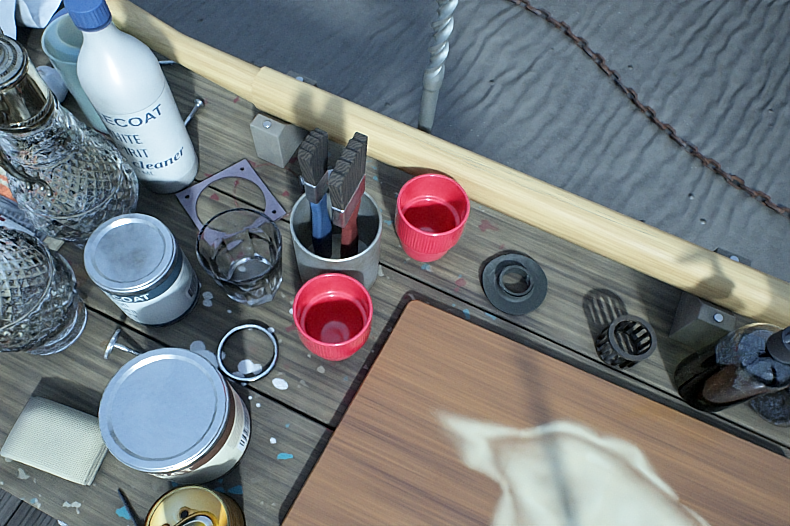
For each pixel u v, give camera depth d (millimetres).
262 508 552
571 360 623
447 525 540
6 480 551
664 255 574
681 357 630
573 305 648
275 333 620
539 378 599
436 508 545
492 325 635
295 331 622
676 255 573
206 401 468
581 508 550
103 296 628
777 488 566
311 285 552
